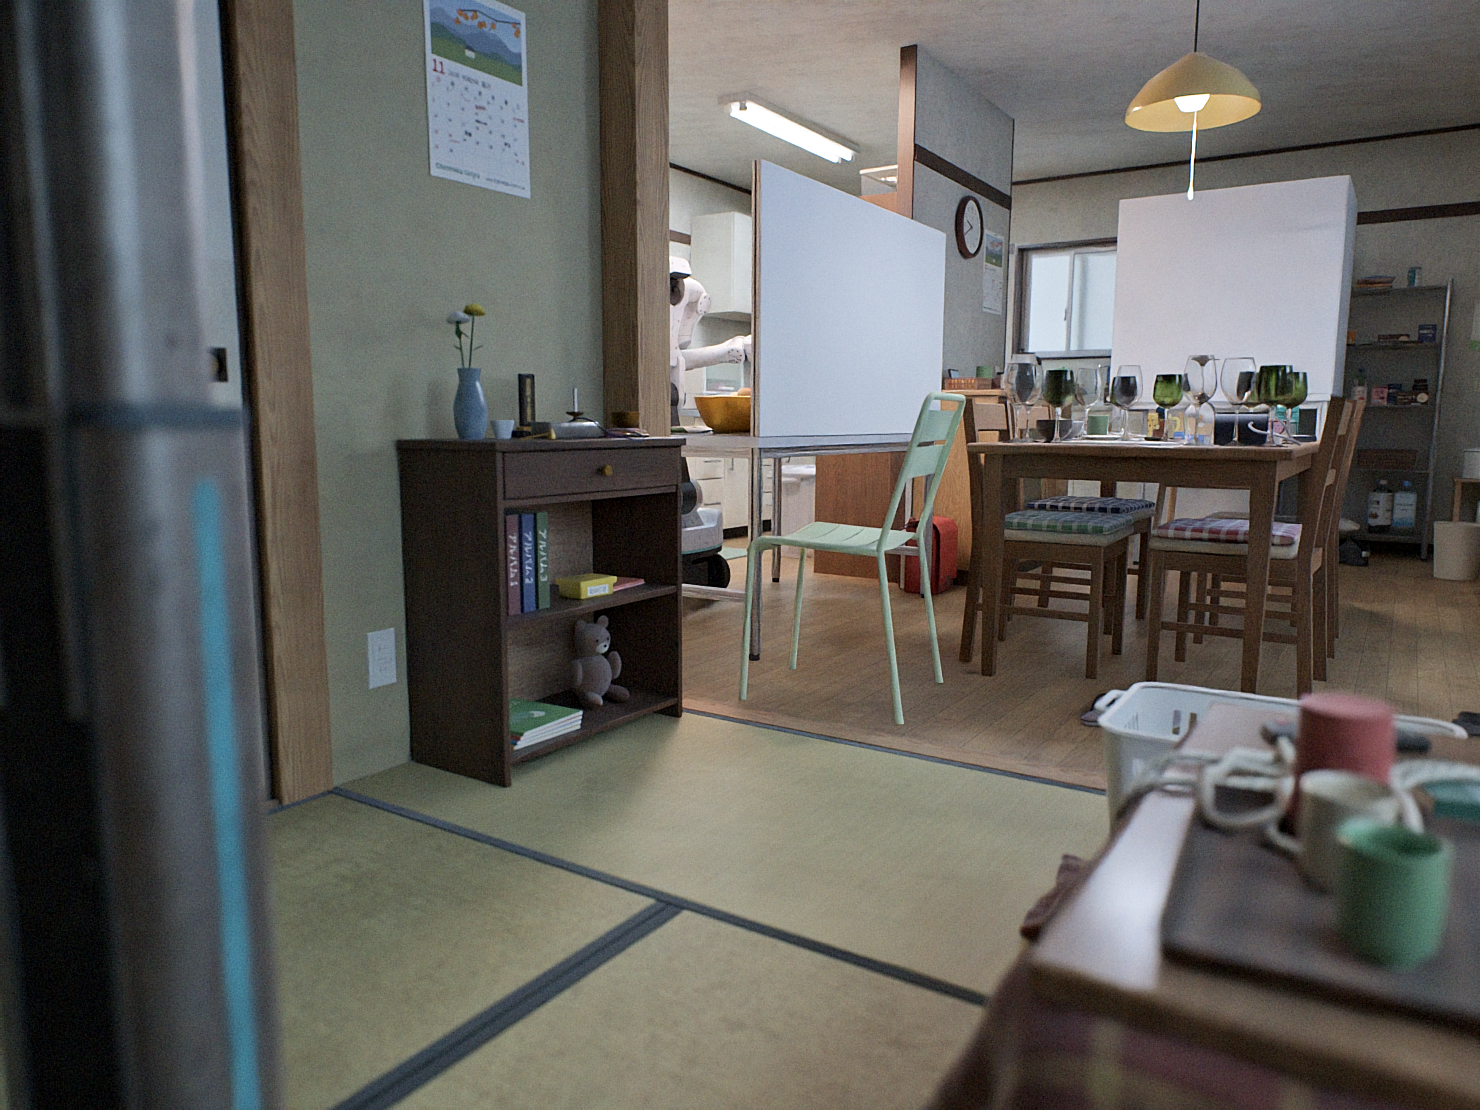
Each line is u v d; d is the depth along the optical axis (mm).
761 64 4710
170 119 661
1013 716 2644
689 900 1626
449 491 2107
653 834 1884
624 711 2477
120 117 630
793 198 3175
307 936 1508
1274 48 4477
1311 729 875
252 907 741
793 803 2039
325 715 2074
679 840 1857
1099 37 4358
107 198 630
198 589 684
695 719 2605
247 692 727
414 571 2196
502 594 2064
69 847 696
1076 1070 667
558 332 2568
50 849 704
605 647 2512
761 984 1385
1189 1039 654
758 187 3026
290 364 1950
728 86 5023
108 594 653
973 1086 770
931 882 1694
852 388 3608
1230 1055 643
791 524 5618
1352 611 4130
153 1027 693
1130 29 4267
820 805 2029
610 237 2654
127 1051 702
